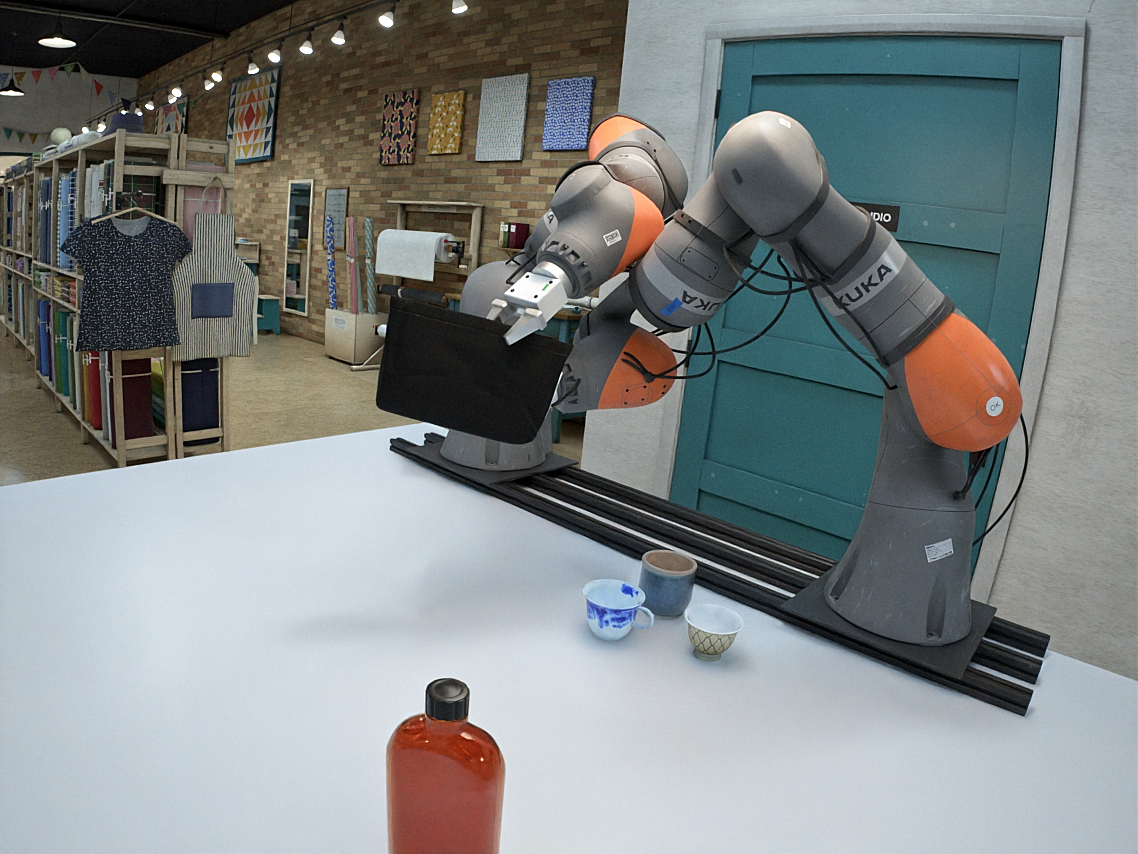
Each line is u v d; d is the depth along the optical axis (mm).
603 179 1008
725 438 2270
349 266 7149
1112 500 1513
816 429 2059
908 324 891
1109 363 1488
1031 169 1551
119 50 10004
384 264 6473
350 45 7199
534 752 745
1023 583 1683
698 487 2343
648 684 892
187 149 3215
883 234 892
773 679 923
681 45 2165
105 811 562
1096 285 1486
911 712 858
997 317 1666
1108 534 1525
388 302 7162
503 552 1242
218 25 8891
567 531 1363
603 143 1276
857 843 632
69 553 1024
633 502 1526
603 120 1342
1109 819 641
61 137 4439
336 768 681
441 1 6153
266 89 8505
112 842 530
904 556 976
